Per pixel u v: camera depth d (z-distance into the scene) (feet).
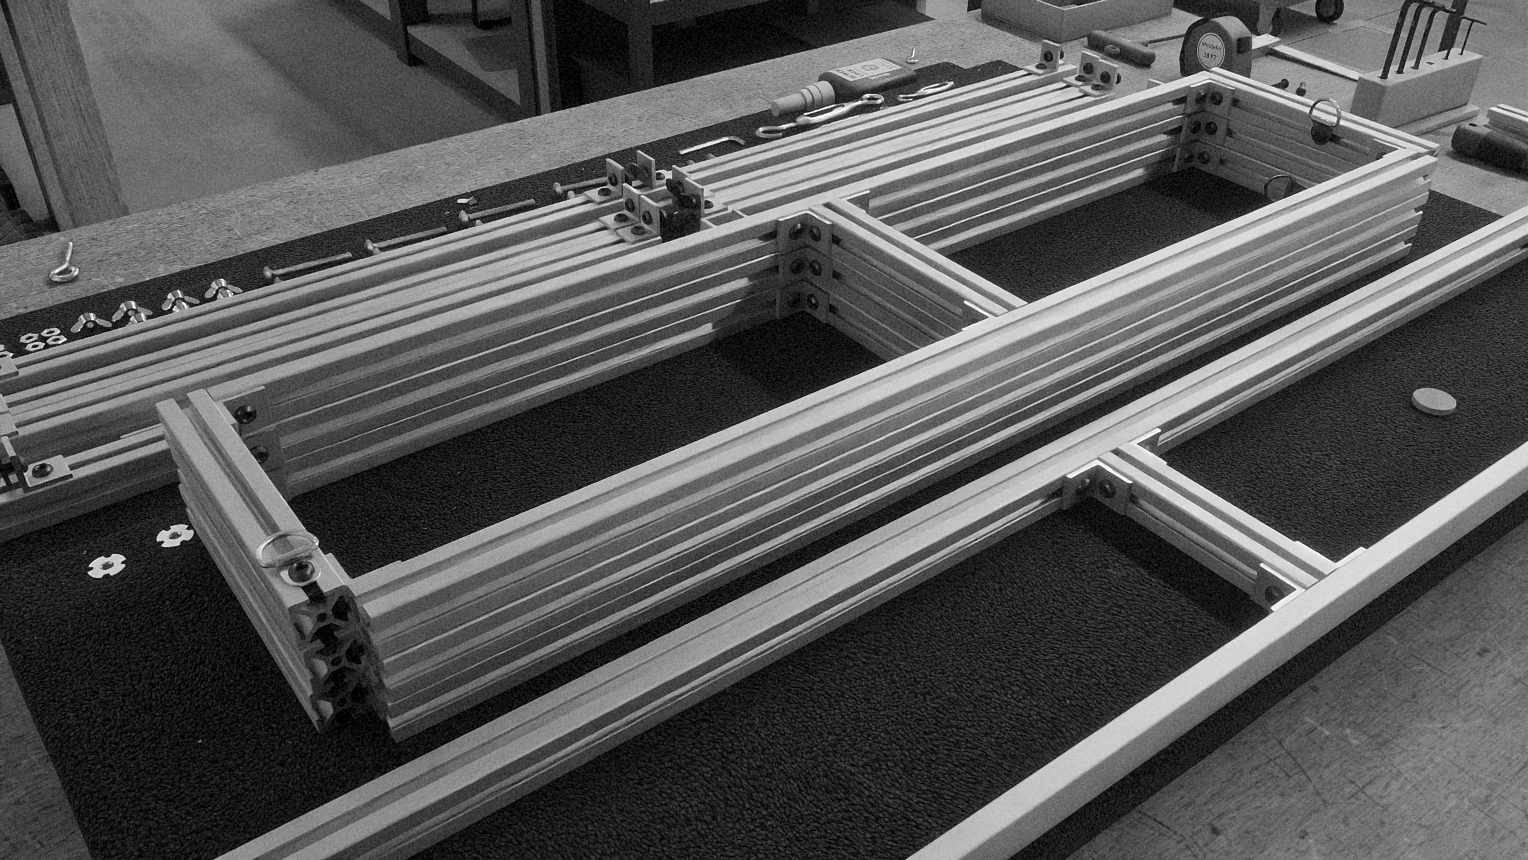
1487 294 3.060
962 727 1.956
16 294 3.465
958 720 1.967
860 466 2.306
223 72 13.118
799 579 2.097
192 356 2.771
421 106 12.436
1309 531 2.341
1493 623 2.495
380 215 3.871
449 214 3.530
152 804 1.825
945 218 3.117
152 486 2.523
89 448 2.625
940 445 2.391
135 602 2.159
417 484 2.426
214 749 1.907
